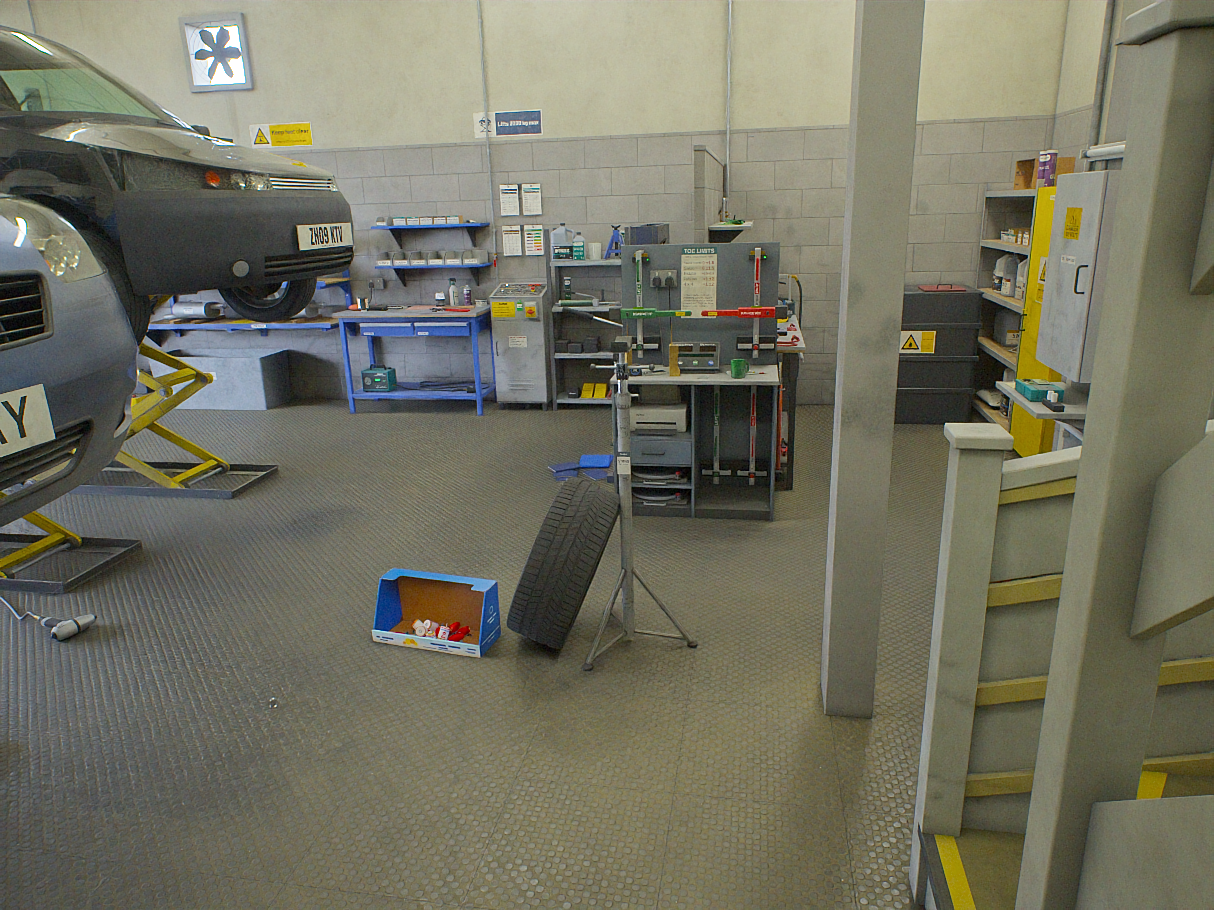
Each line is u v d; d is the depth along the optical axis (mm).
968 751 1934
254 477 5664
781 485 5174
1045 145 6282
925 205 6551
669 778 2570
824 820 2376
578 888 2166
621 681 3101
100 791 2592
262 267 3708
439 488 5320
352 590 3920
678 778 2568
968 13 6119
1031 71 6156
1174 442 895
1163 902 855
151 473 5313
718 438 4807
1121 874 952
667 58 6571
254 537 4605
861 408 2530
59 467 5461
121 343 1952
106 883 2232
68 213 3762
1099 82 3308
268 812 2478
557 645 3159
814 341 7013
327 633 3525
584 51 6664
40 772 2691
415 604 3565
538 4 6622
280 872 2250
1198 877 790
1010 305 5715
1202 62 790
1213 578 791
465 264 7094
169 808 2508
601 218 7027
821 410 6974
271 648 3417
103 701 3078
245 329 7927
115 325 1946
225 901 2161
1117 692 988
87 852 2343
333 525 4745
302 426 6989
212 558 4339
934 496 4902
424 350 7664
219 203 3514
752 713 2882
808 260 6830
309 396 8016
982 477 1742
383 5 6835
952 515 1781
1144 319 864
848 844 2285
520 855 2283
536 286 7169
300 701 3038
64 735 2881
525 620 3088
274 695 3082
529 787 2550
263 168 3757
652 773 2595
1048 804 1078
